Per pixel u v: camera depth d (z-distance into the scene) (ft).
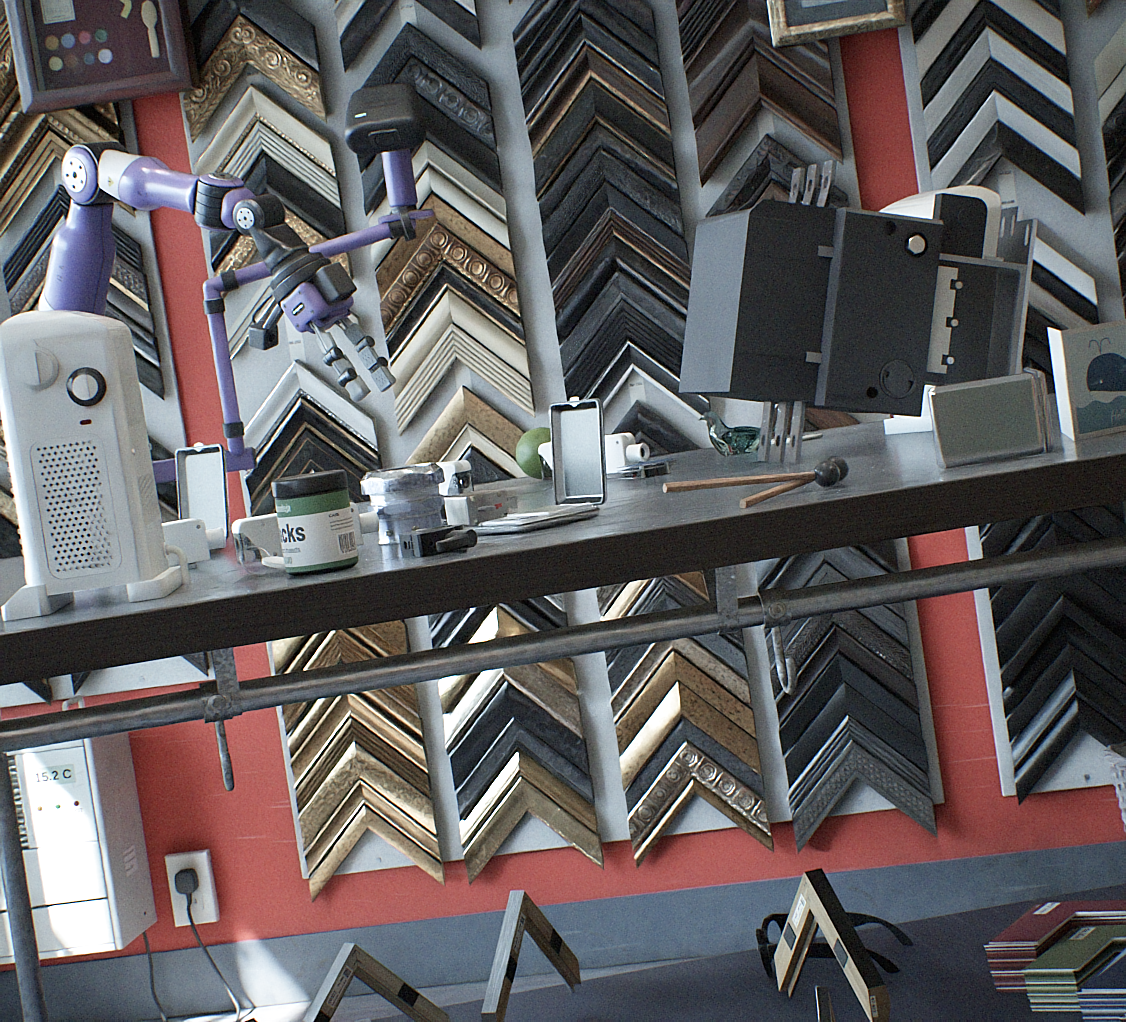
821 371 9.987
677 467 10.872
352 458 15.420
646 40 14.975
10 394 8.441
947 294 10.069
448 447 15.334
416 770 15.529
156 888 15.905
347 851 15.630
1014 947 10.516
